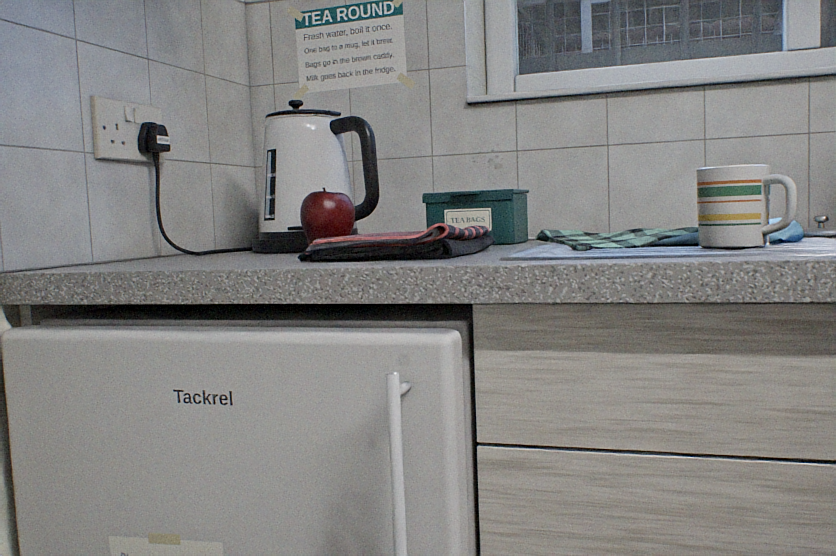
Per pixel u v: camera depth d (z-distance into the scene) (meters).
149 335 0.856
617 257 0.779
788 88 1.219
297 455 0.812
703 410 0.743
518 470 0.804
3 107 0.953
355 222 1.270
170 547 0.870
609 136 1.307
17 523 0.938
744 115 1.242
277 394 0.812
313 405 0.801
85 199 1.083
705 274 0.703
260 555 0.837
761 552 0.740
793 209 0.871
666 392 0.752
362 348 0.778
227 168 1.421
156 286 0.880
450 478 0.765
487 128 1.368
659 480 0.762
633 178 1.302
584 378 0.775
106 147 1.109
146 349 0.856
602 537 0.785
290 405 0.809
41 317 0.991
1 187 0.949
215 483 0.846
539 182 1.350
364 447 0.788
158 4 1.238
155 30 1.230
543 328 0.782
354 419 0.788
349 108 1.442
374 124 1.430
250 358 0.818
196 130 1.332
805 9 1.324
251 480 0.832
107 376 0.875
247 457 0.830
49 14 1.024
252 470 0.830
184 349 0.841
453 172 1.394
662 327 0.747
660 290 0.716
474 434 0.833
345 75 1.437
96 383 0.881
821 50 1.322
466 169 1.387
